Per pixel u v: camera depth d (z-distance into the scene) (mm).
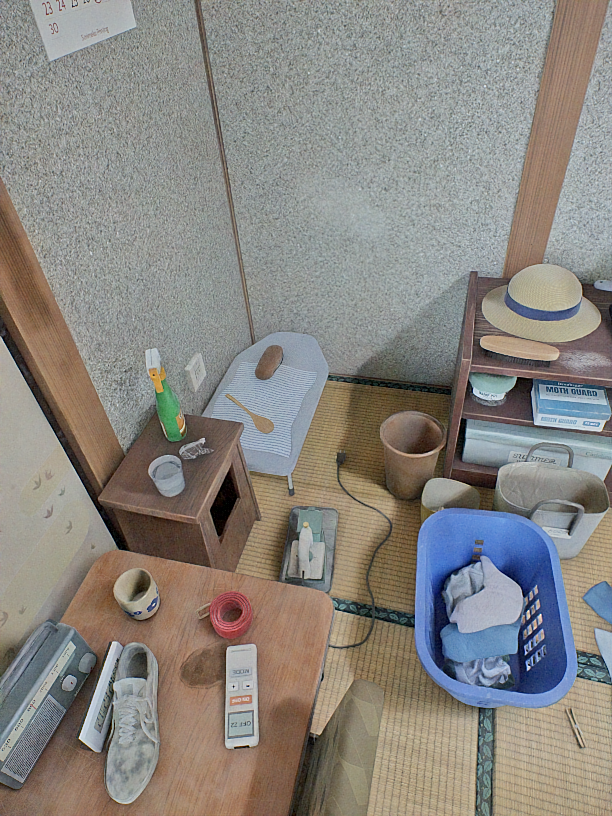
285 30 1302
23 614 1022
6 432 922
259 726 864
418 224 1540
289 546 1464
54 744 867
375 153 1440
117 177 1107
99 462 1155
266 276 1796
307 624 979
